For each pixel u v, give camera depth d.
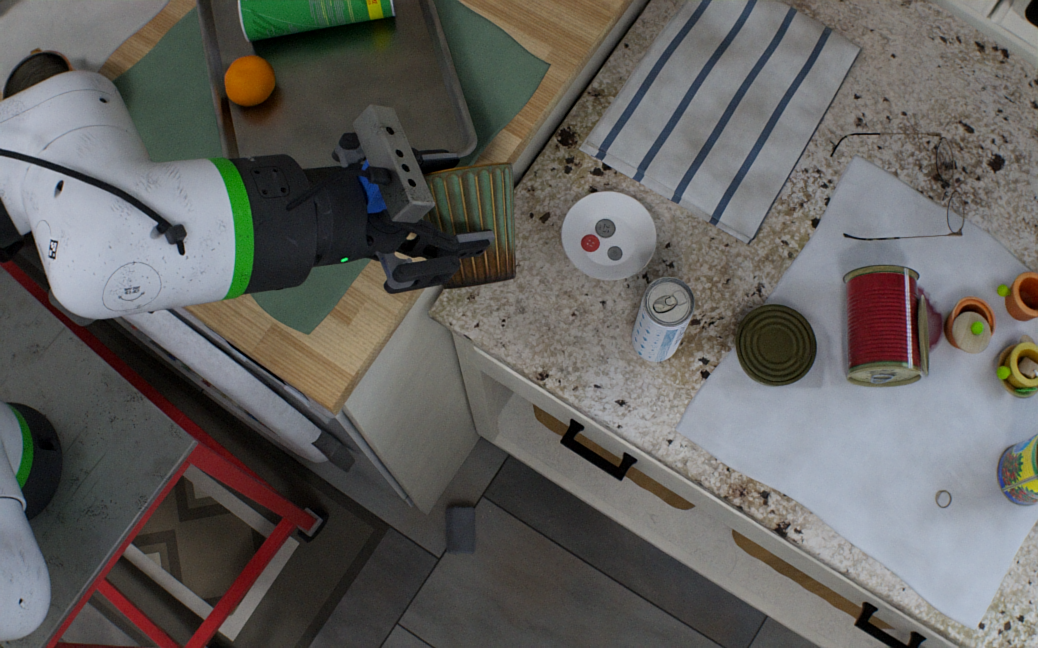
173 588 1.996
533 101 1.190
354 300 1.122
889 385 1.155
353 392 1.147
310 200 0.745
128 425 1.232
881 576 1.097
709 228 1.224
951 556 1.099
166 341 1.382
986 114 1.267
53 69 1.173
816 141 1.257
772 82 1.276
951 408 1.151
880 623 1.710
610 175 1.246
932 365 1.168
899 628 1.226
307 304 1.121
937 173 1.242
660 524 1.896
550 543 2.022
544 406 1.314
